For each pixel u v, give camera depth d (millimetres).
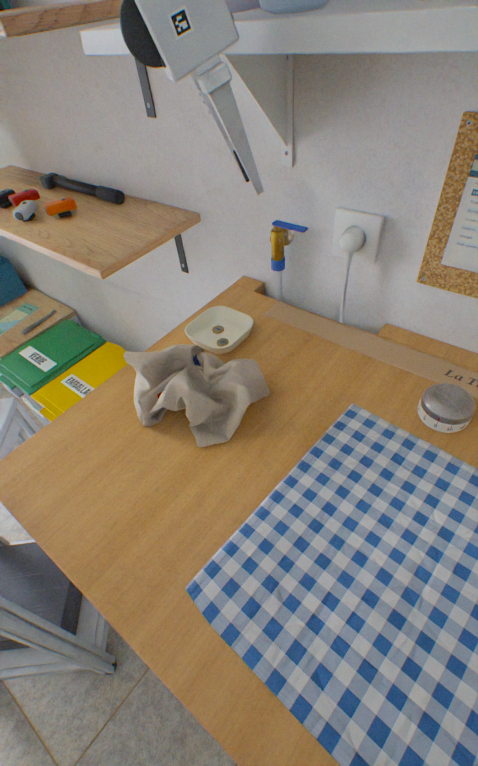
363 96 525
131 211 892
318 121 581
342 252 681
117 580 454
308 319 754
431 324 673
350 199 625
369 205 612
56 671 1051
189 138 747
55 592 1078
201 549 470
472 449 528
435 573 425
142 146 837
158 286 1148
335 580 428
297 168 648
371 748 335
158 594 439
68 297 1649
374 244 635
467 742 332
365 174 586
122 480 546
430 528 458
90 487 543
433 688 358
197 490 524
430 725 341
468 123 466
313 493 501
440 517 465
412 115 505
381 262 659
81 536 495
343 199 632
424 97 485
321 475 517
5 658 1069
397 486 498
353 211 625
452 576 421
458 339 659
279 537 465
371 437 550
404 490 493
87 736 1056
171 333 765
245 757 341
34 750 1046
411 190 561
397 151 541
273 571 441
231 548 462
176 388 567
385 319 725
